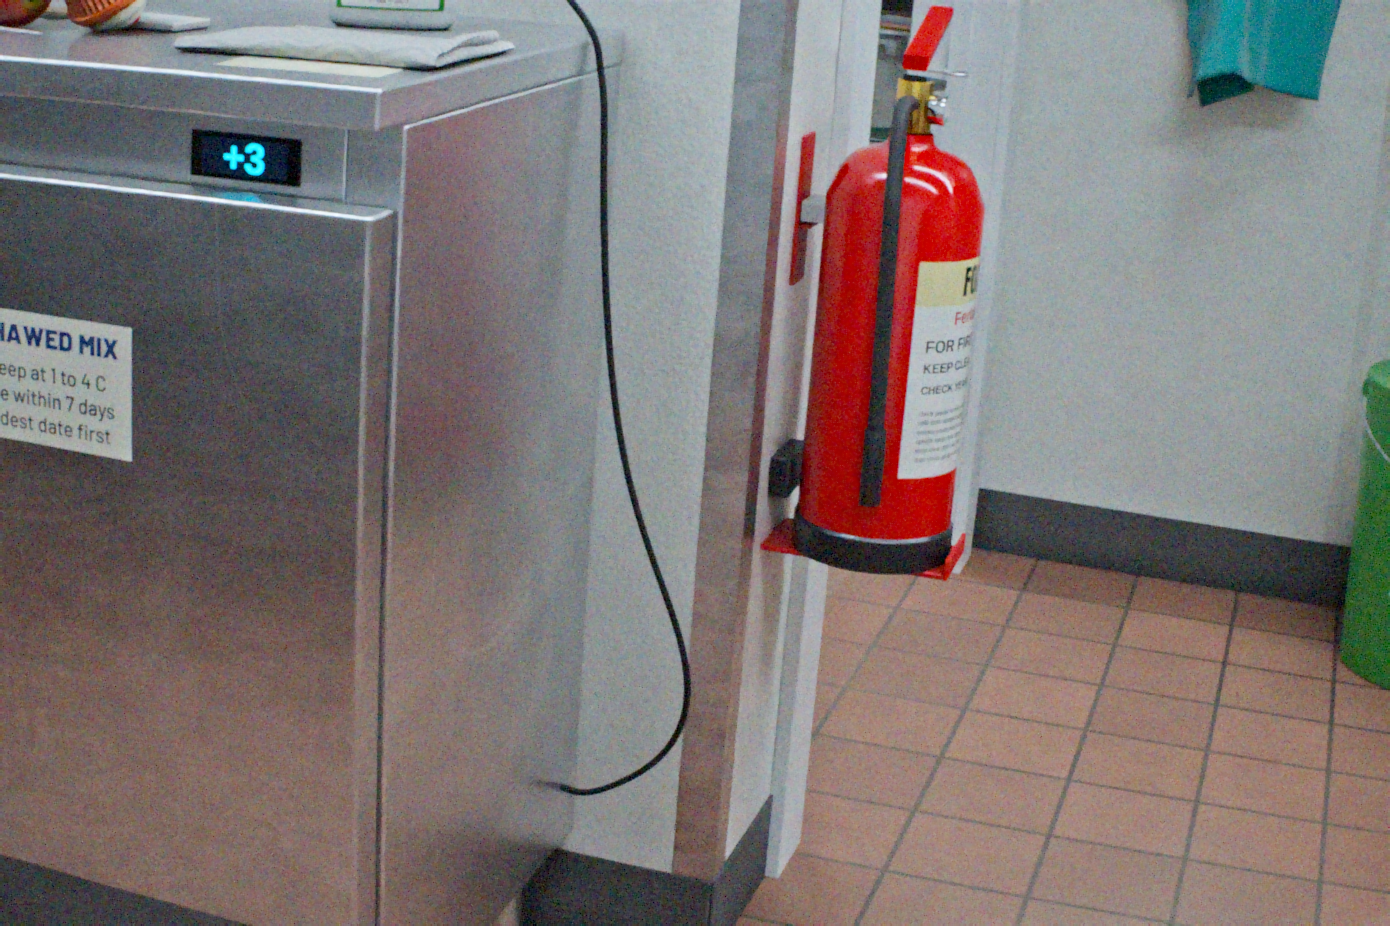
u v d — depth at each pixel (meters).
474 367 1.628
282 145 1.465
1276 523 3.195
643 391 1.930
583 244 1.825
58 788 1.629
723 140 1.846
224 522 1.513
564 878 2.087
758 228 1.856
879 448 1.900
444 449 1.596
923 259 1.872
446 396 1.583
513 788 1.869
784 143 1.860
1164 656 2.958
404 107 1.427
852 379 1.915
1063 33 3.100
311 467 1.479
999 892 2.262
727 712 1.987
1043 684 2.833
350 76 1.438
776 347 1.953
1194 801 2.507
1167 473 3.228
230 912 1.608
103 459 1.532
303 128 1.460
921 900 2.235
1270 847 2.396
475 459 1.660
